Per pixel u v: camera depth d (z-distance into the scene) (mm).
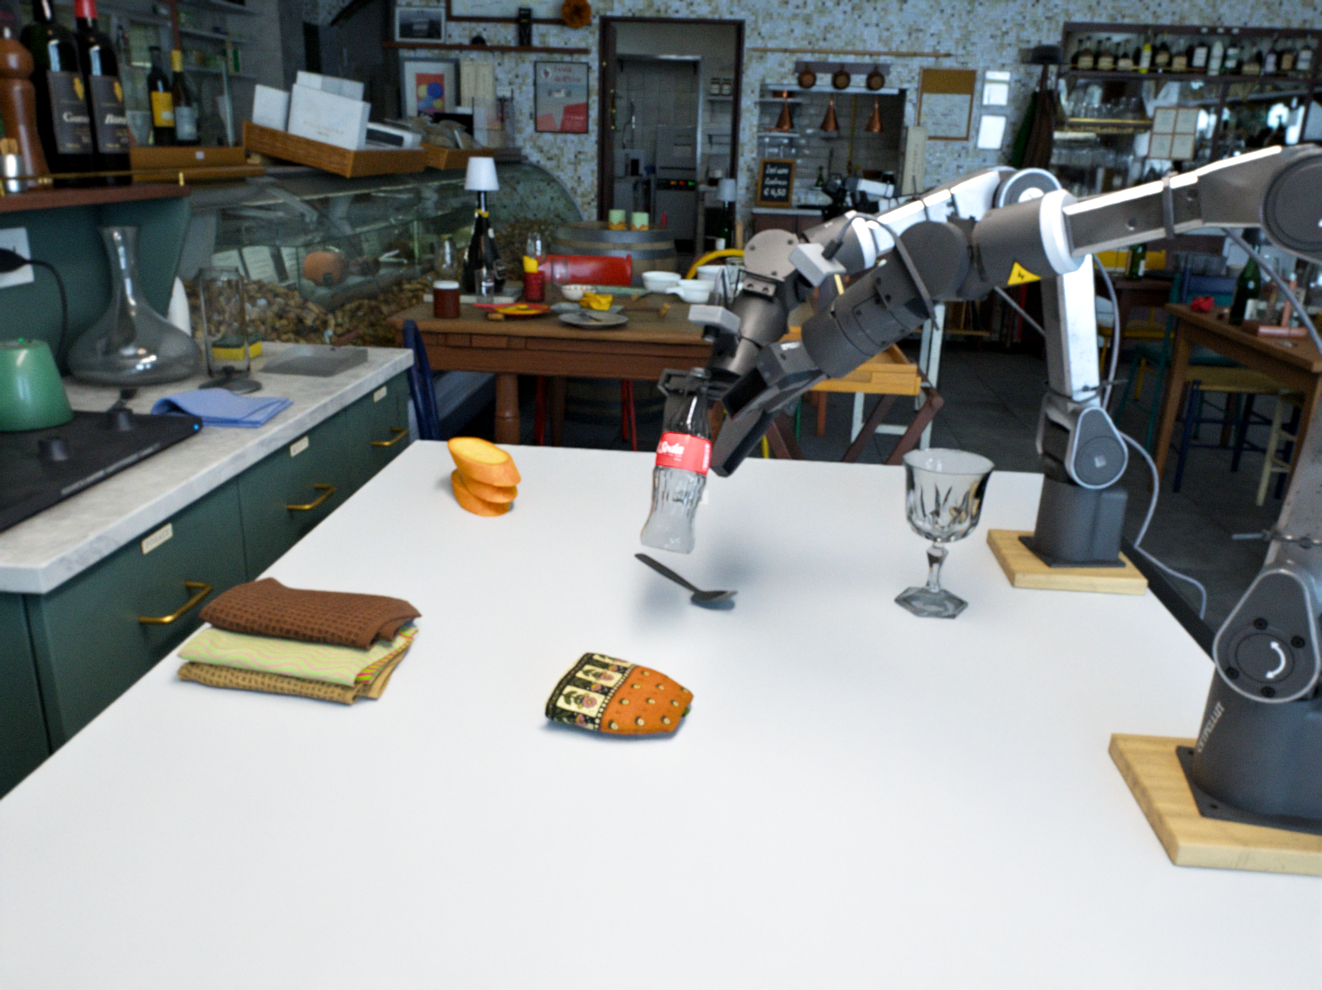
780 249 1037
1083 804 768
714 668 947
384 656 896
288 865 674
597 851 698
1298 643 671
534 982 588
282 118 3851
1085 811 760
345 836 704
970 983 598
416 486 1406
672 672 937
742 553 1216
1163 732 868
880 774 795
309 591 968
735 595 1102
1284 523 680
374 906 641
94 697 1104
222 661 870
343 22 8963
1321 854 693
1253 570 3548
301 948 606
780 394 949
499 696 887
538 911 642
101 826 705
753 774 790
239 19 7367
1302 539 675
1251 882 691
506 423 3319
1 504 1076
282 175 3727
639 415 5069
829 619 1054
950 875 687
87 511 1128
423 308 3407
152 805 728
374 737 820
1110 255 5712
